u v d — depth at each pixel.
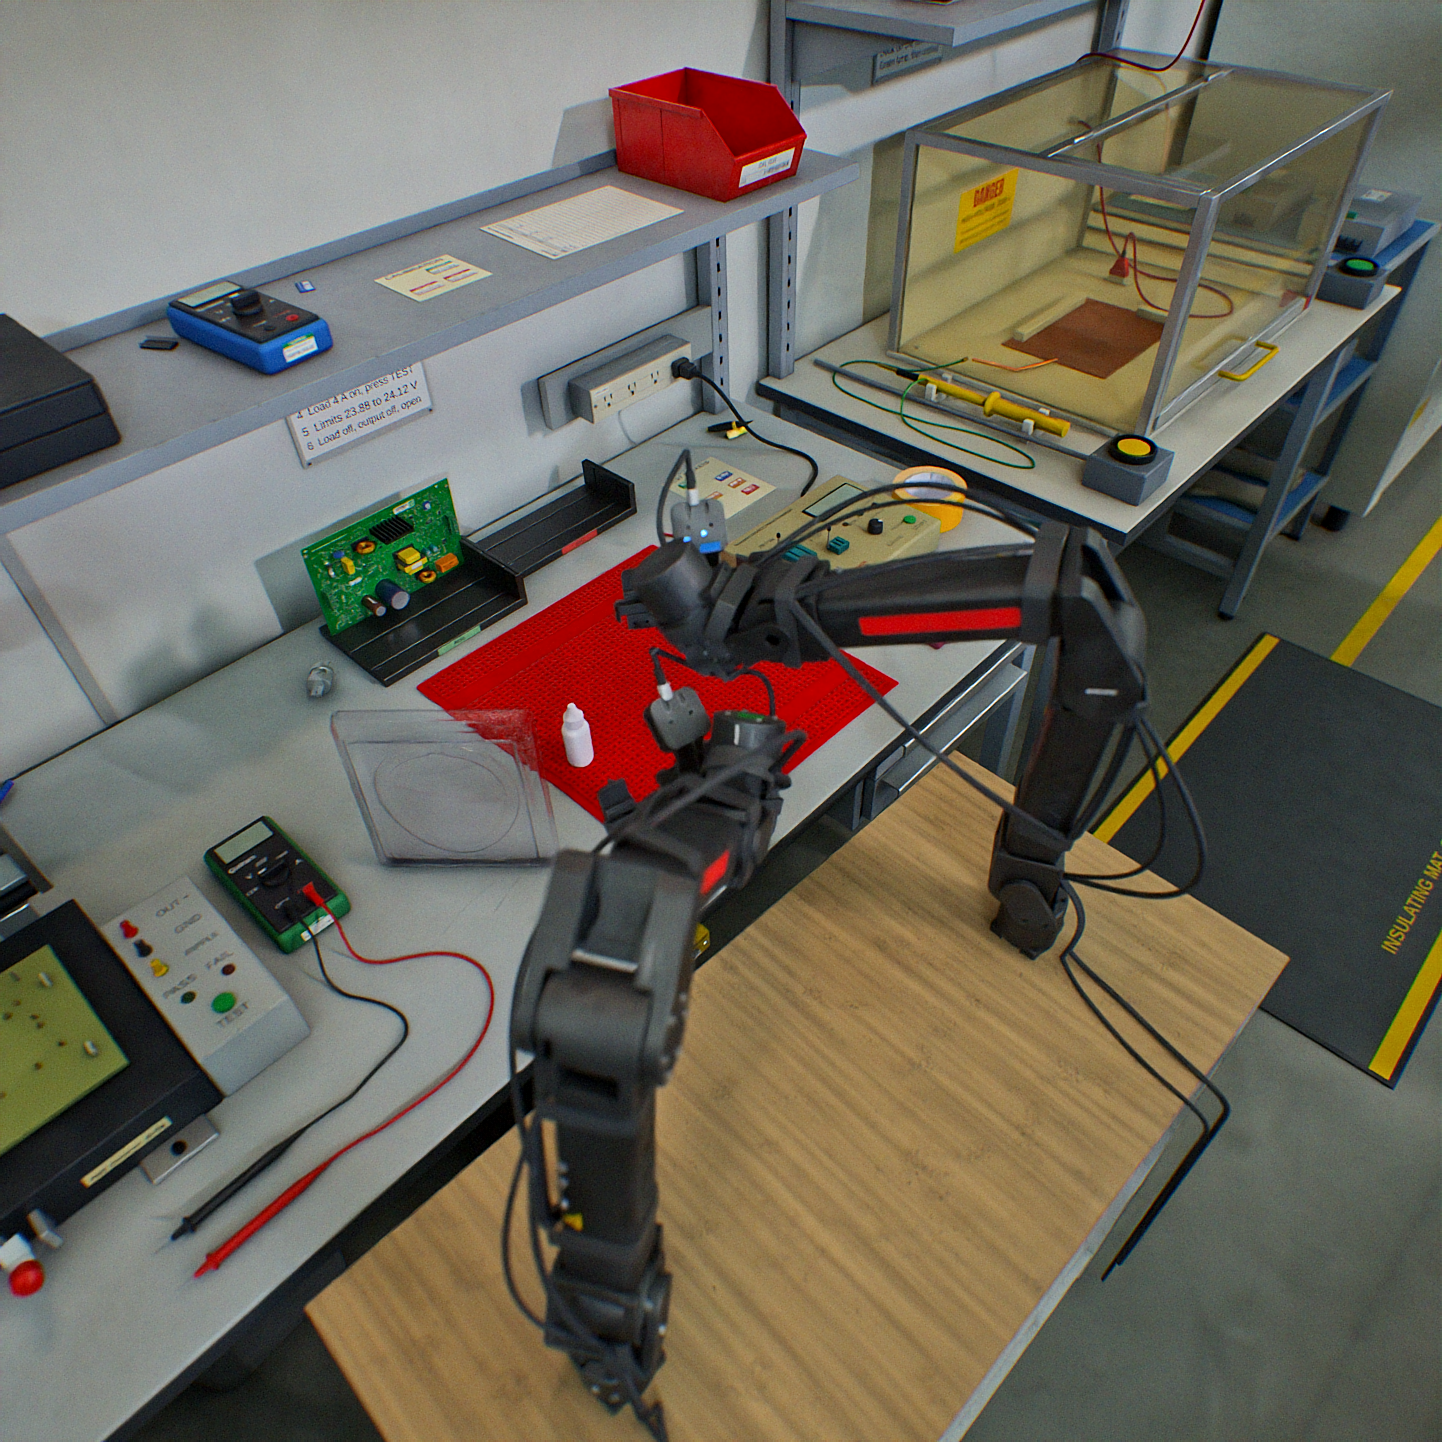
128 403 0.976
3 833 0.926
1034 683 2.654
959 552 0.757
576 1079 0.587
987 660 1.389
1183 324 1.617
